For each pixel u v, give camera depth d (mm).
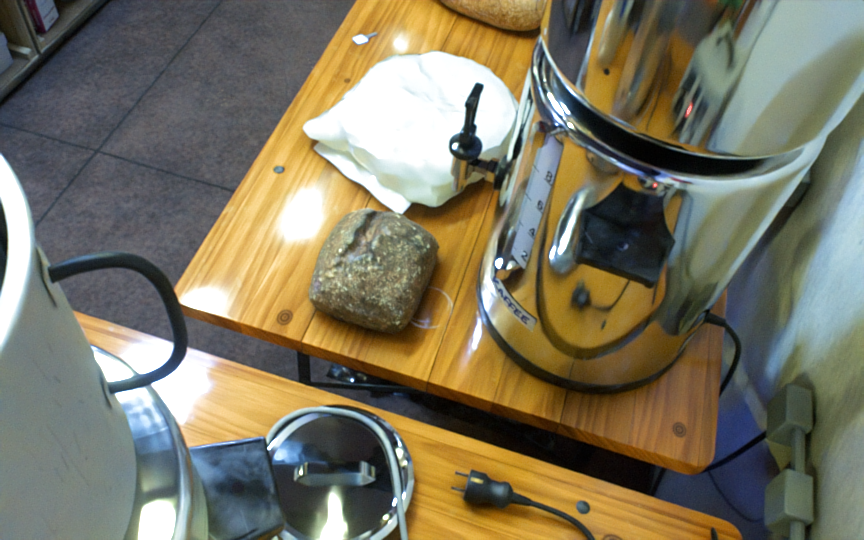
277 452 867
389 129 1074
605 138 655
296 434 882
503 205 839
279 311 968
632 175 645
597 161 657
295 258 1020
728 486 1206
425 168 1044
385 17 1352
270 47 2502
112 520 408
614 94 603
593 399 925
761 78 543
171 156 2180
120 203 2063
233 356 1809
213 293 977
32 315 299
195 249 1989
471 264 1035
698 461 886
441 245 1051
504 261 817
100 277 1916
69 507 354
